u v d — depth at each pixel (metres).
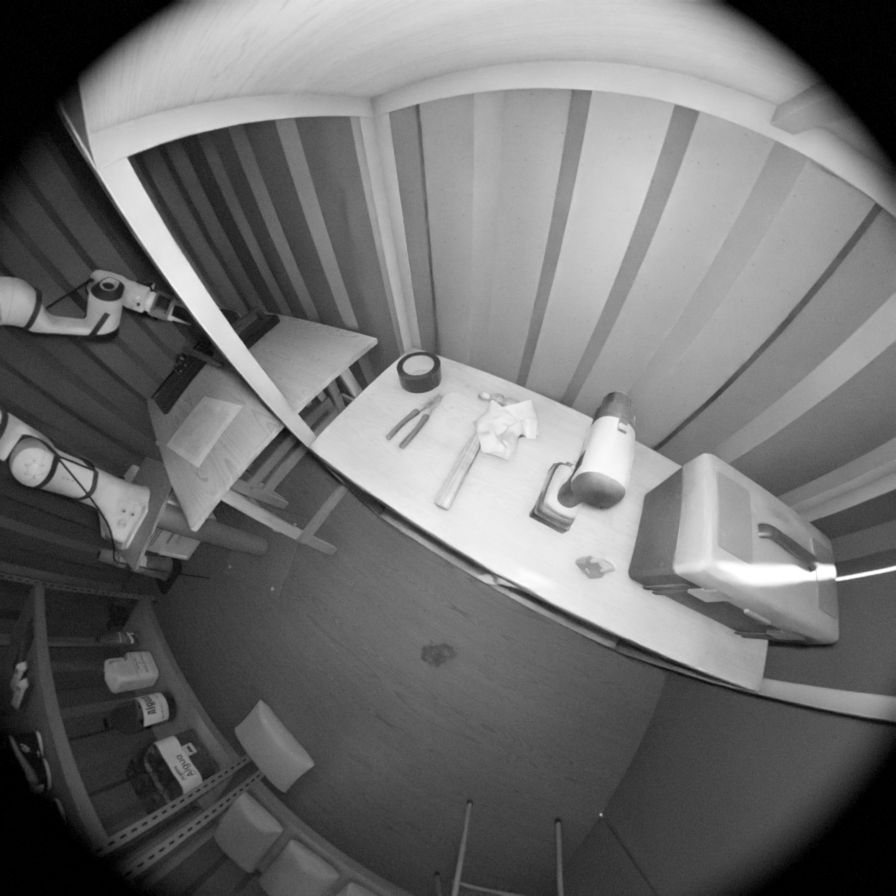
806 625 0.123
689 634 0.279
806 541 0.175
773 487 0.338
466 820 0.406
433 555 1.040
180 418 0.562
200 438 0.506
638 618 0.311
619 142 0.140
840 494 0.182
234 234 0.615
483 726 0.664
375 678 0.773
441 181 0.289
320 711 0.682
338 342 0.667
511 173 0.255
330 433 0.534
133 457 0.775
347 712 0.690
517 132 0.196
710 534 0.212
